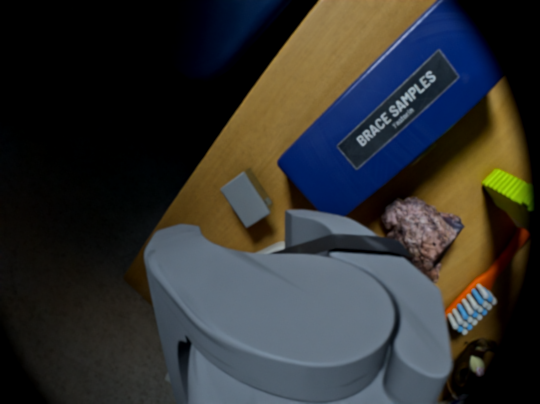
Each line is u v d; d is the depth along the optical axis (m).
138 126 0.862
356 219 0.308
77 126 0.639
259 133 0.304
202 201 0.354
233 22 0.496
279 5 0.473
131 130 0.813
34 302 0.321
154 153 0.816
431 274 0.267
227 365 0.053
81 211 0.483
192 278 0.071
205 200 0.353
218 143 0.321
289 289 0.065
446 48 0.185
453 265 0.294
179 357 0.078
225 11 0.492
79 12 0.938
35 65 0.671
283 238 0.341
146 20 0.534
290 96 0.282
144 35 0.550
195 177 0.345
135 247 0.519
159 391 0.361
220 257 0.082
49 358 0.289
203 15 0.504
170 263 0.080
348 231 0.099
